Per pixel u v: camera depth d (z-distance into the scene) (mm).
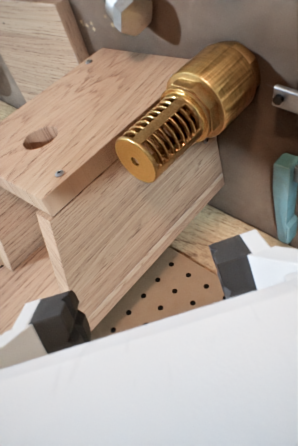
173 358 59
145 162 284
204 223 505
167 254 481
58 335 109
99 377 61
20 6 459
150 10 348
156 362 60
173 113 290
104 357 65
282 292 66
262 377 50
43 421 56
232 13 307
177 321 69
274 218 453
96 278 361
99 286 369
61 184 295
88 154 309
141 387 56
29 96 615
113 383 59
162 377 56
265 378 50
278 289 67
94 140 320
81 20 434
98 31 428
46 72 527
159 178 376
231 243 112
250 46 317
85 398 58
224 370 54
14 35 514
